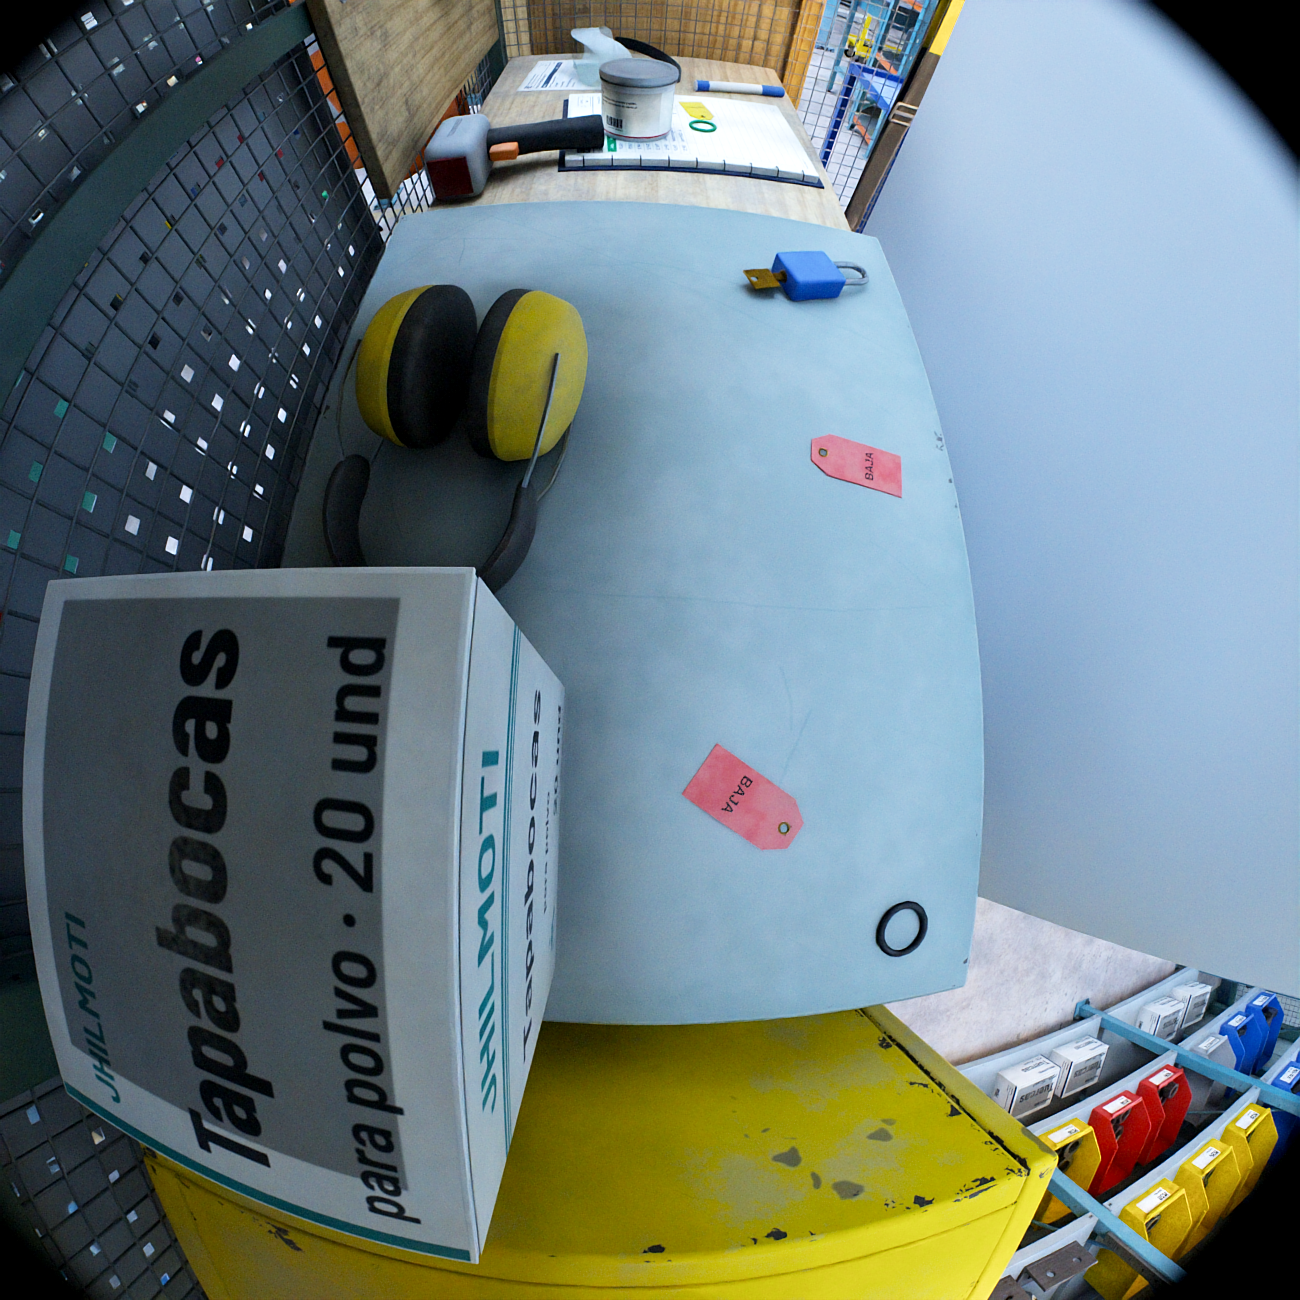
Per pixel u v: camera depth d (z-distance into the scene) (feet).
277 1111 0.213
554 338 0.707
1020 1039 3.495
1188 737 0.576
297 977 0.234
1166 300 0.500
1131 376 0.652
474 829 0.288
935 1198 0.359
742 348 0.996
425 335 0.708
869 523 0.923
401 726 0.262
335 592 0.276
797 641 0.879
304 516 0.916
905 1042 0.788
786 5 1.268
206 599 0.274
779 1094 0.679
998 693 1.192
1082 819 0.830
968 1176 0.378
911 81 1.392
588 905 0.796
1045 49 0.442
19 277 0.261
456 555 0.901
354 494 0.836
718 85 1.431
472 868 0.282
